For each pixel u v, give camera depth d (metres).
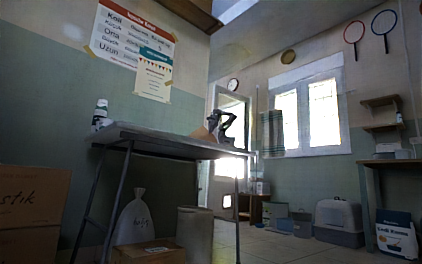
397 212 1.919
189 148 1.178
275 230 2.609
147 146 1.349
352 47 2.897
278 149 3.271
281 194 3.221
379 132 2.485
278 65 3.750
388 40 2.614
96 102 1.450
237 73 4.496
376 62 2.654
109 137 1.138
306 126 3.160
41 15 1.321
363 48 2.795
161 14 1.893
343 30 3.034
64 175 0.912
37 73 1.266
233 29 3.015
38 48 1.287
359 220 2.156
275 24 3.178
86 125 1.392
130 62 1.646
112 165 1.462
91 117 1.418
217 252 1.624
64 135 1.308
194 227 1.278
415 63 2.386
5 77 1.177
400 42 2.524
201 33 2.181
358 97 2.718
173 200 1.726
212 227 1.350
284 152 3.247
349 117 2.747
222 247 1.765
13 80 1.196
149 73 1.738
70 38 1.402
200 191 4.610
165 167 1.720
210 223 1.336
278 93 3.646
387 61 2.574
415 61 2.390
